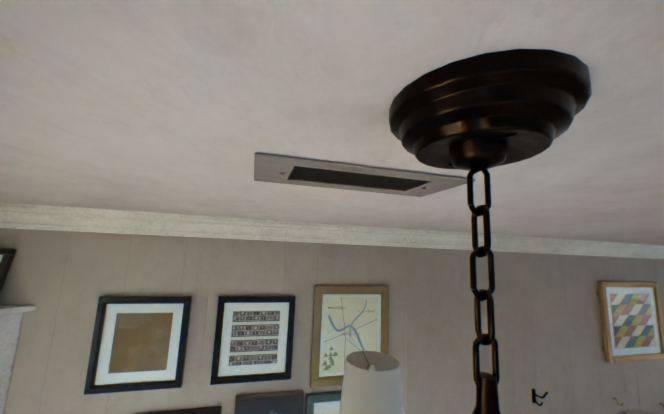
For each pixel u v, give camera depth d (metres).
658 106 0.210
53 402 1.003
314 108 0.235
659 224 0.852
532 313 1.576
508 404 1.460
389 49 0.162
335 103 0.225
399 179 0.449
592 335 1.663
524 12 0.134
